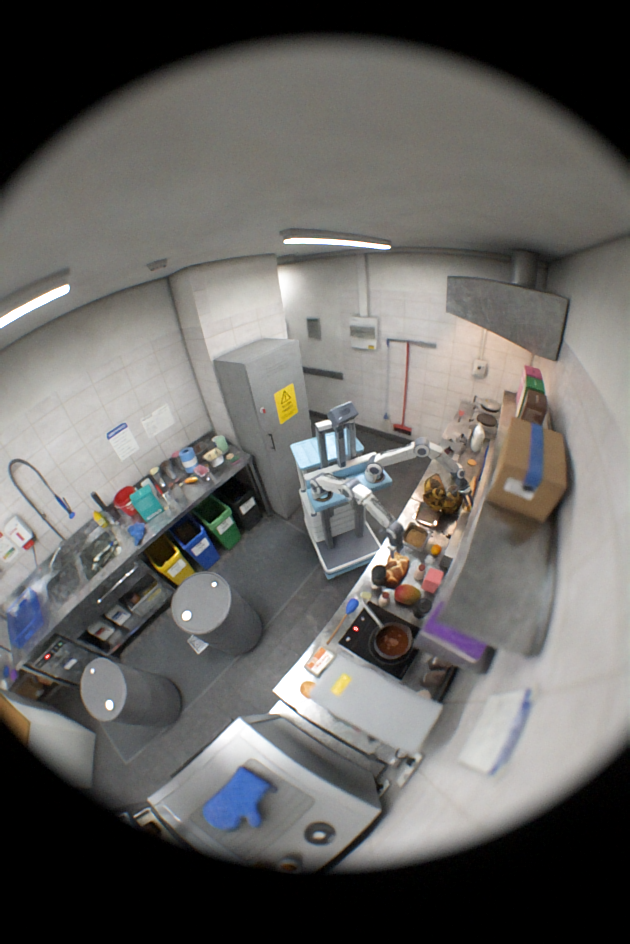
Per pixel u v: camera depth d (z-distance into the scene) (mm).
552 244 745
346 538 2409
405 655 997
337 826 266
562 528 600
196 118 116
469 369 2624
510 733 262
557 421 968
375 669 842
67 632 1129
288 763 469
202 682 1542
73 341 1282
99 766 624
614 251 349
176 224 510
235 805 300
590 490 491
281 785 399
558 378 1068
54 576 1361
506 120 102
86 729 870
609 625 218
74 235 268
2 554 996
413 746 427
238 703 1428
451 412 3063
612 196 142
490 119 112
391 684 598
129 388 1808
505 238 942
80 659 1216
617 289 384
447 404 3038
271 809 312
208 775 397
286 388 2228
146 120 86
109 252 495
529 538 646
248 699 1462
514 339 1238
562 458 660
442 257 2079
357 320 3017
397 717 510
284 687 962
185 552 2615
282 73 73
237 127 159
